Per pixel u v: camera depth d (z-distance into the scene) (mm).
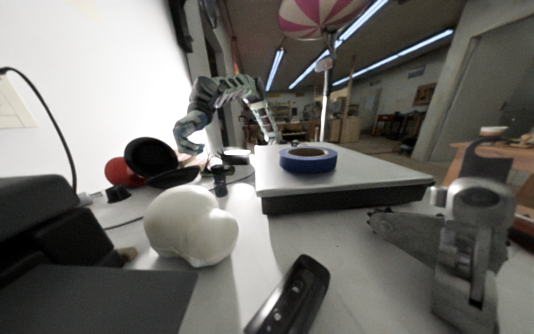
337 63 4630
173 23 752
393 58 4315
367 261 140
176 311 82
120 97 422
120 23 441
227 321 105
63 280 87
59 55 295
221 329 101
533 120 2725
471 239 107
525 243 140
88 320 73
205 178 379
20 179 95
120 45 435
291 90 8345
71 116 307
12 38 238
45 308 75
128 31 468
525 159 708
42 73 269
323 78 6385
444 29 3025
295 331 79
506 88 2238
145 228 134
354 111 7734
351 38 3149
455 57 2214
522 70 2145
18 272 84
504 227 74
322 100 5891
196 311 111
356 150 3950
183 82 810
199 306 114
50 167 270
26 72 250
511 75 2171
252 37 2862
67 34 311
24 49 250
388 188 199
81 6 340
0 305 73
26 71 250
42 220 96
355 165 246
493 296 76
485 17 1905
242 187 314
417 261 137
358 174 209
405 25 2799
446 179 1016
